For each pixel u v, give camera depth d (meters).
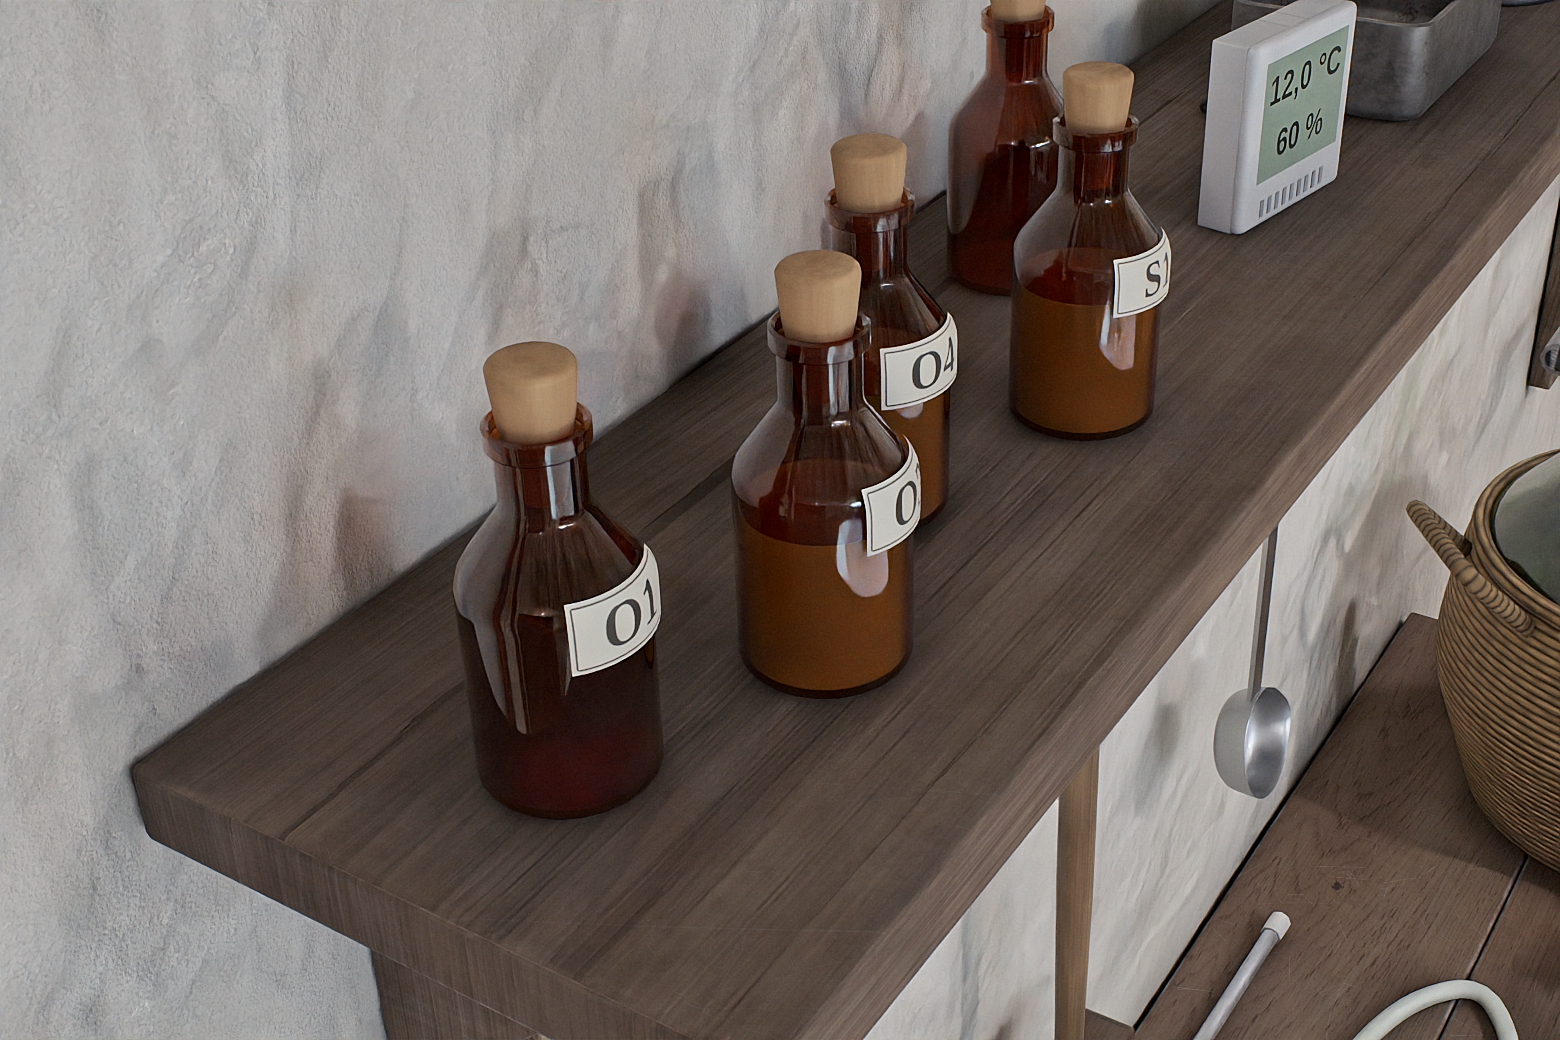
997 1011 1.164
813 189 0.743
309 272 0.532
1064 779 0.529
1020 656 0.544
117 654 0.508
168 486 0.508
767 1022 0.432
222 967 0.574
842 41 0.733
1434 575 1.912
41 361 0.465
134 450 0.496
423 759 0.515
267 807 0.501
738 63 0.679
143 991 0.549
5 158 0.442
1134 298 0.615
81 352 0.474
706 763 0.510
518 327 0.614
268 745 0.523
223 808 0.502
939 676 0.538
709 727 0.522
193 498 0.517
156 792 0.515
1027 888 1.153
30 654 0.484
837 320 0.487
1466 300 1.719
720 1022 0.433
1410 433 1.673
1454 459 1.851
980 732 0.516
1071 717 0.522
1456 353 1.740
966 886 0.488
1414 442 1.694
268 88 0.503
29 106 0.444
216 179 0.496
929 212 0.808
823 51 0.724
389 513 0.585
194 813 0.508
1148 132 0.875
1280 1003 1.426
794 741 0.516
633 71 0.630
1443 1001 1.416
